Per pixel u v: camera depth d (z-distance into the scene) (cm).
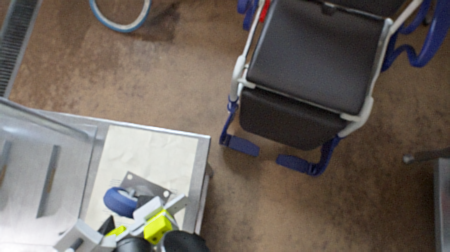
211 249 135.9
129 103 153.2
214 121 150.8
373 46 98.6
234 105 119.6
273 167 145.1
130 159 65.9
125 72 157.5
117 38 162.4
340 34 101.3
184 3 167.8
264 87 106.1
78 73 157.3
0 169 64.1
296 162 138.6
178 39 162.2
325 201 141.1
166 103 153.2
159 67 158.2
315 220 139.0
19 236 61.6
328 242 136.6
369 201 141.1
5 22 164.5
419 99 153.7
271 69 97.4
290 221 138.9
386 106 152.8
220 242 136.6
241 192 142.2
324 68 98.3
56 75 157.0
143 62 158.9
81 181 64.3
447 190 119.0
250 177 143.9
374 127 150.0
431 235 137.4
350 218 139.2
